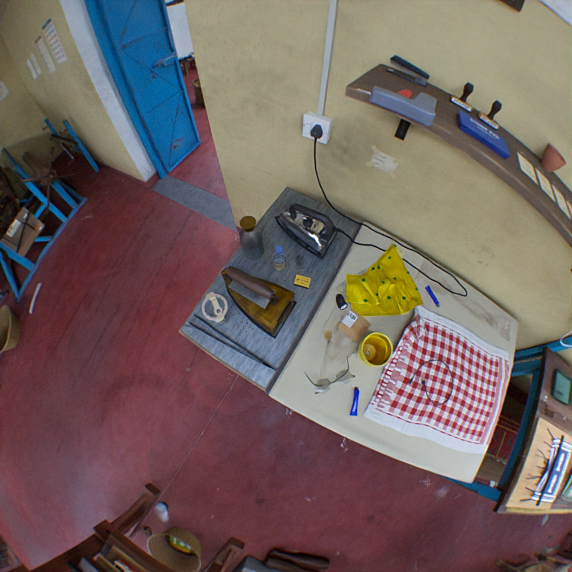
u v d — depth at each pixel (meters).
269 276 0.848
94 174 2.118
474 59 0.261
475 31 0.199
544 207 0.248
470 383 0.688
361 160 0.736
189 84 3.011
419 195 0.714
